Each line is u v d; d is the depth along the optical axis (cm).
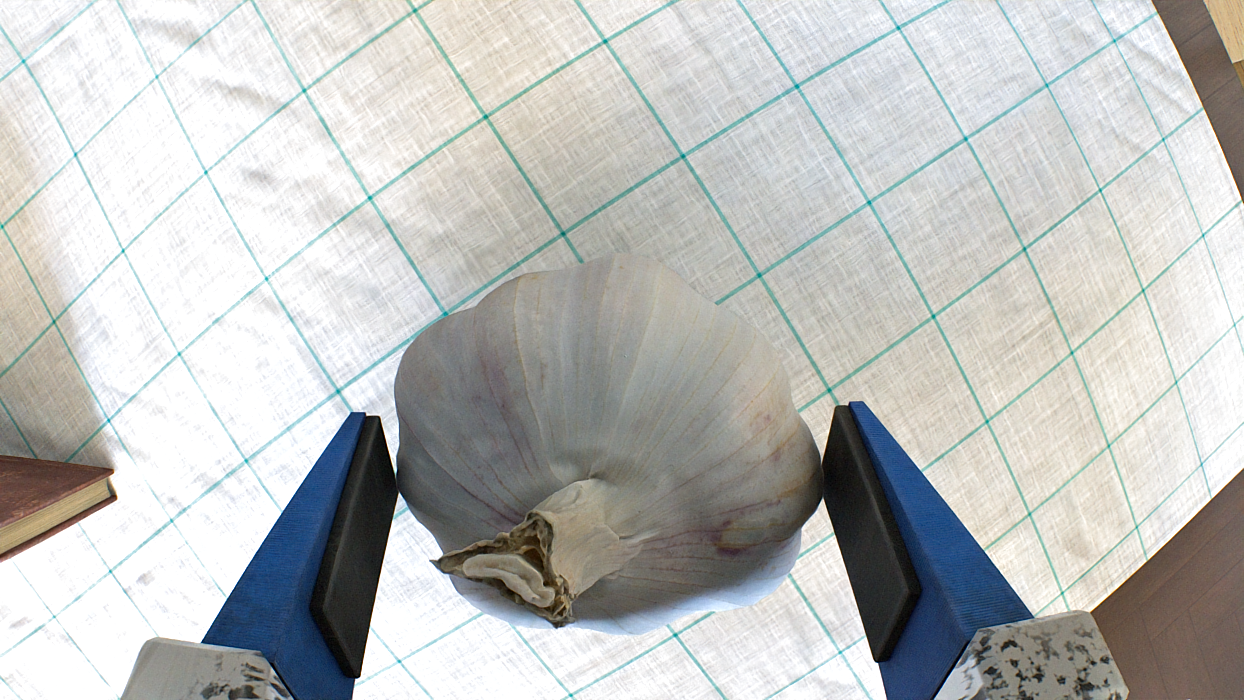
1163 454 41.8
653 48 36.4
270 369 37.1
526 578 5.5
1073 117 38.4
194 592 38.3
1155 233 39.7
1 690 38.3
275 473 37.8
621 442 8.3
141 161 34.9
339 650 7.4
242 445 37.5
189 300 36.2
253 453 37.6
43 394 36.0
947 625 6.7
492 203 36.9
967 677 6.0
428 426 9.0
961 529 7.7
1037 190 38.8
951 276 39.0
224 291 36.3
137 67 34.1
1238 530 43.5
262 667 5.6
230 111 35.1
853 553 9.1
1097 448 41.2
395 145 36.1
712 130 37.1
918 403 39.8
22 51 33.3
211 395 37.0
